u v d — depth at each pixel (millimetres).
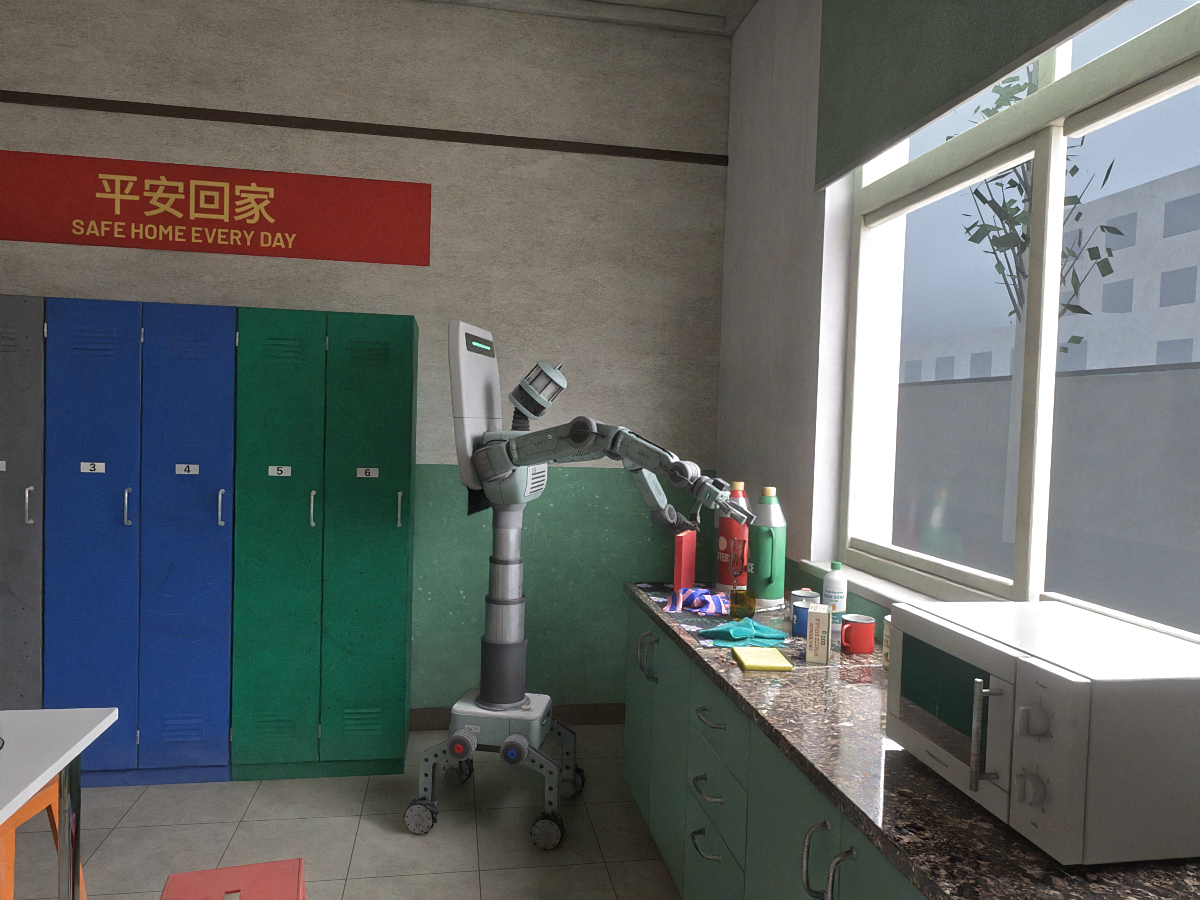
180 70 3377
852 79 2568
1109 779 1107
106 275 3361
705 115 3766
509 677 2826
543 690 3744
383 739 3164
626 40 3689
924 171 2363
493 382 2993
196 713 3042
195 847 2622
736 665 2020
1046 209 1893
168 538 3000
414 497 3566
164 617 3009
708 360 3817
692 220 3776
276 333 3035
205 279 3427
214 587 3035
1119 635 1342
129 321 2948
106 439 2951
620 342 3741
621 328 3740
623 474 3767
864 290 2749
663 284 3765
